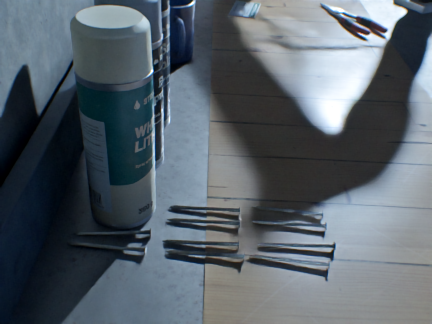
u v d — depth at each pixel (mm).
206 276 445
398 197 555
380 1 1148
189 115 682
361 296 438
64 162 520
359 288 445
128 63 392
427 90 783
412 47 927
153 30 477
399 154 627
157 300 422
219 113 689
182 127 655
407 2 1110
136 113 420
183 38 751
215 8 1054
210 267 454
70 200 522
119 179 453
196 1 1087
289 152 618
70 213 505
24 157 446
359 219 521
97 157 443
